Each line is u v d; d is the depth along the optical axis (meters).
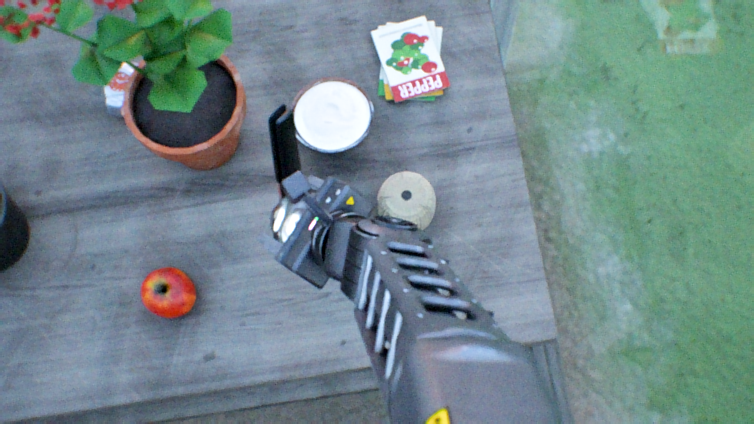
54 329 1.171
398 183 1.141
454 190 1.212
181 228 1.206
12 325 1.174
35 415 1.140
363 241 0.846
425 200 1.134
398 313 0.641
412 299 0.621
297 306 1.171
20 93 1.271
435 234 1.194
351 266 0.858
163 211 1.214
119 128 1.251
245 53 1.280
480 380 0.502
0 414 1.141
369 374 1.641
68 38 1.294
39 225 1.213
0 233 1.100
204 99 1.125
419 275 0.697
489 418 0.473
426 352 0.521
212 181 1.225
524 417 0.477
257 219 1.207
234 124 1.105
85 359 1.159
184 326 1.168
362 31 1.285
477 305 0.638
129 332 1.167
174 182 1.226
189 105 1.024
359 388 1.634
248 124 1.248
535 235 1.190
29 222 1.215
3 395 1.148
